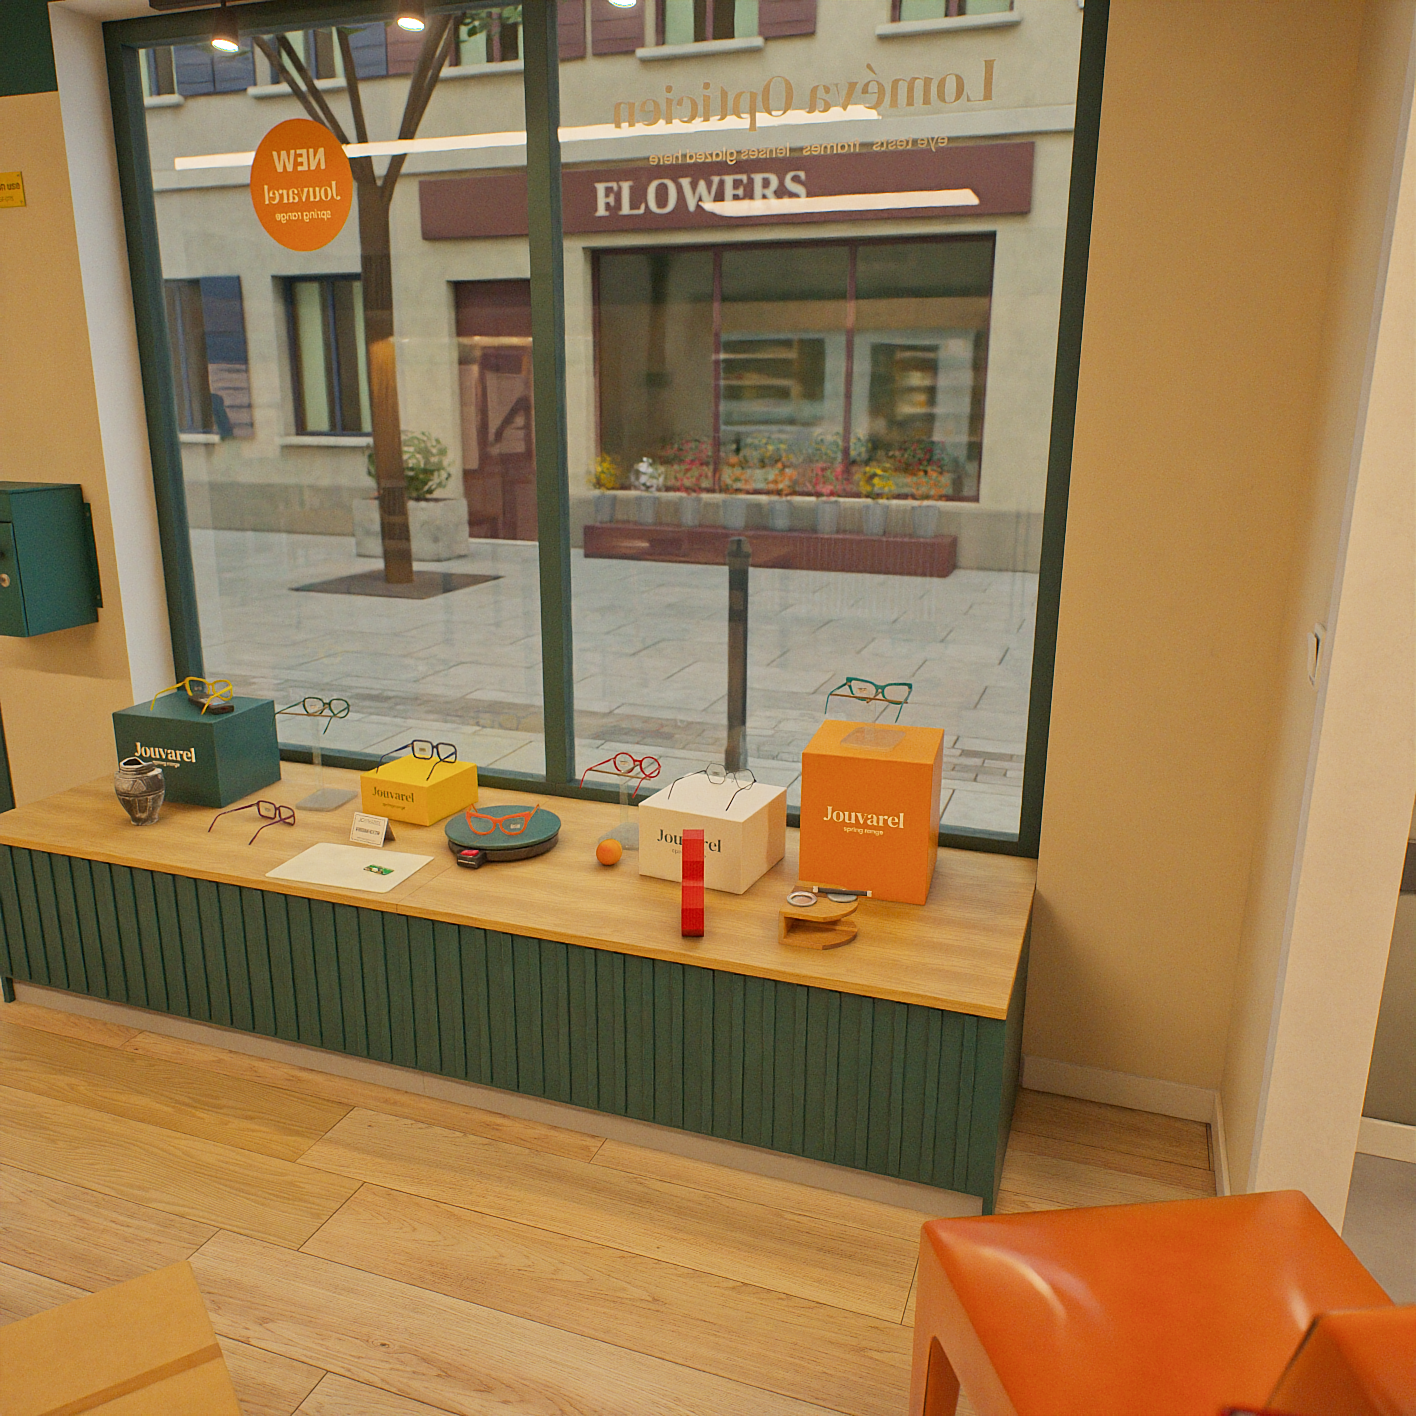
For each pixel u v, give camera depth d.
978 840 2.662
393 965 2.447
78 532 3.112
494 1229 2.145
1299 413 2.105
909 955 2.169
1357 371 1.664
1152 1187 2.266
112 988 2.758
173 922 2.628
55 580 3.059
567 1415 1.755
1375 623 1.551
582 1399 1.783
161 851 2.641
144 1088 2.572
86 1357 1.408
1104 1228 1.389
